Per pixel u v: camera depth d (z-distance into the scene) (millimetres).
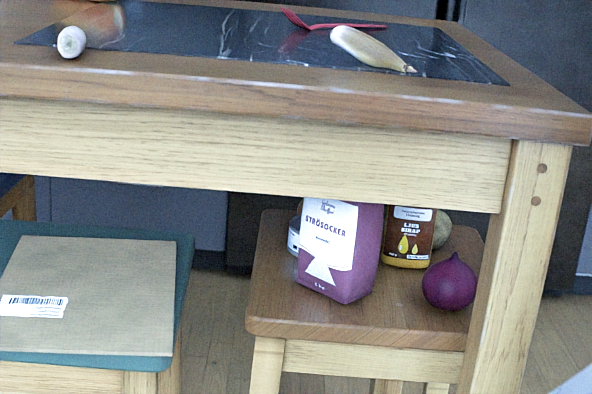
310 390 2165
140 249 1057
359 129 773
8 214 2679
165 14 1106
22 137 771
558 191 780
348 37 842
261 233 1161
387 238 1082
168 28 980
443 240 1140
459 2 2377
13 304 880
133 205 2673
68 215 2683
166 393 1187
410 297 1007
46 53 775
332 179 791
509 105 740
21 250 1016
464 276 960
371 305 977
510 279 812
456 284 954
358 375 977
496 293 818
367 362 970
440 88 782
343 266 951
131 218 2689
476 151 782
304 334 927
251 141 776
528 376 2330
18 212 1458
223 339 2380
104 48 816
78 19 998
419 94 743
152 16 1075
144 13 1099
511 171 779
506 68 949
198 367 2220
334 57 881
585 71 2500
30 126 767
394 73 829
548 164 770
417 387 2226
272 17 1173
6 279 936
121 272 986
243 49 876
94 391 863
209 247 2729
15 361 823
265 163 784
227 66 784
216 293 2659
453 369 974
